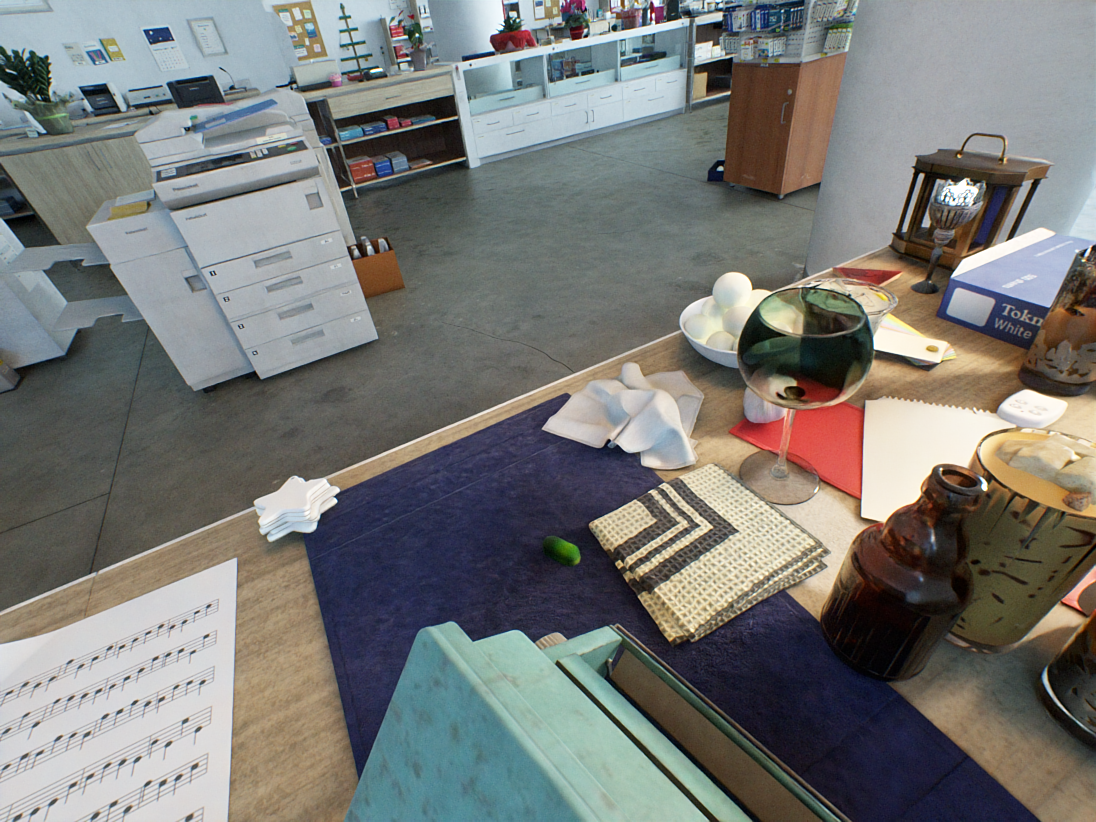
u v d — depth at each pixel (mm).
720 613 432
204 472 2107
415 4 9190
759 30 3331
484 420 695
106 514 1983
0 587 1767
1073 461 318
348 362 2657
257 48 6705
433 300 3105
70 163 4128
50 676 479
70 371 2977
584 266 3215
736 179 3902
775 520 502
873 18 1883
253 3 6490
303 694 435
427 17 9599
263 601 513
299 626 486
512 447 640
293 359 2588
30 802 401
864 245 2173
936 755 348
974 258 730
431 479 613
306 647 469
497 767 240
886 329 722
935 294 800
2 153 3948
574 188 4534
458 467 624
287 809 373
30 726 446
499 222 4070
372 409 2305
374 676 436
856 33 1998
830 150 2258
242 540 580
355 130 4952
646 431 601
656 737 293
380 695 423
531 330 2675
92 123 5869
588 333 2581
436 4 6257
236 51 6629
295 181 2249
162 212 2130
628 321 2625
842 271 871
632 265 3140
